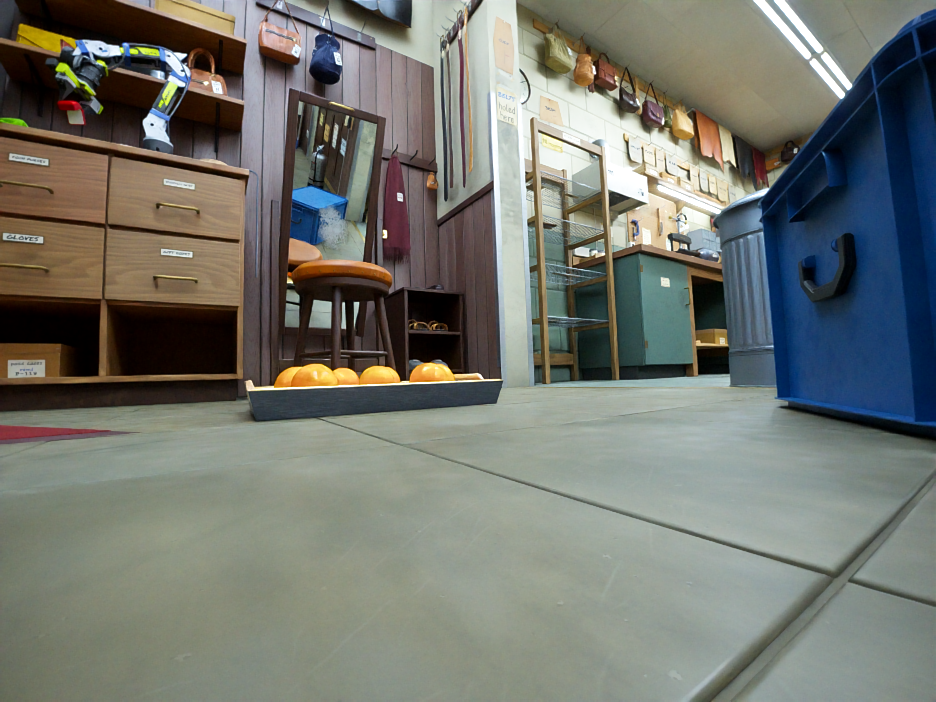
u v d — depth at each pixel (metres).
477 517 0.182
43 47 1.451
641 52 3.569
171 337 1.722
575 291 3.145
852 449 0.284
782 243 0.584
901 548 0.131
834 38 3.392
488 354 2.047
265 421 0.665
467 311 2.213
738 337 1.176
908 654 0.082
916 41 0.287
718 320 3.651
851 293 0.414
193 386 1.447
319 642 0.097
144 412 0.970
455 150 2.334
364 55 2.321
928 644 0.084
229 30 1.749
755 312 1.122
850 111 0.389
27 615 0.107
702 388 1.219
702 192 4.381
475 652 0.092
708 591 0.113
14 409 1.182
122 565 0.139
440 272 2.474
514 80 2.142
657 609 0.105
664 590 0.115
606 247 2.764
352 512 0.194
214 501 0.217
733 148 4.745
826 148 0.416
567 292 3.065
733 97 4.196
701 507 0.182
